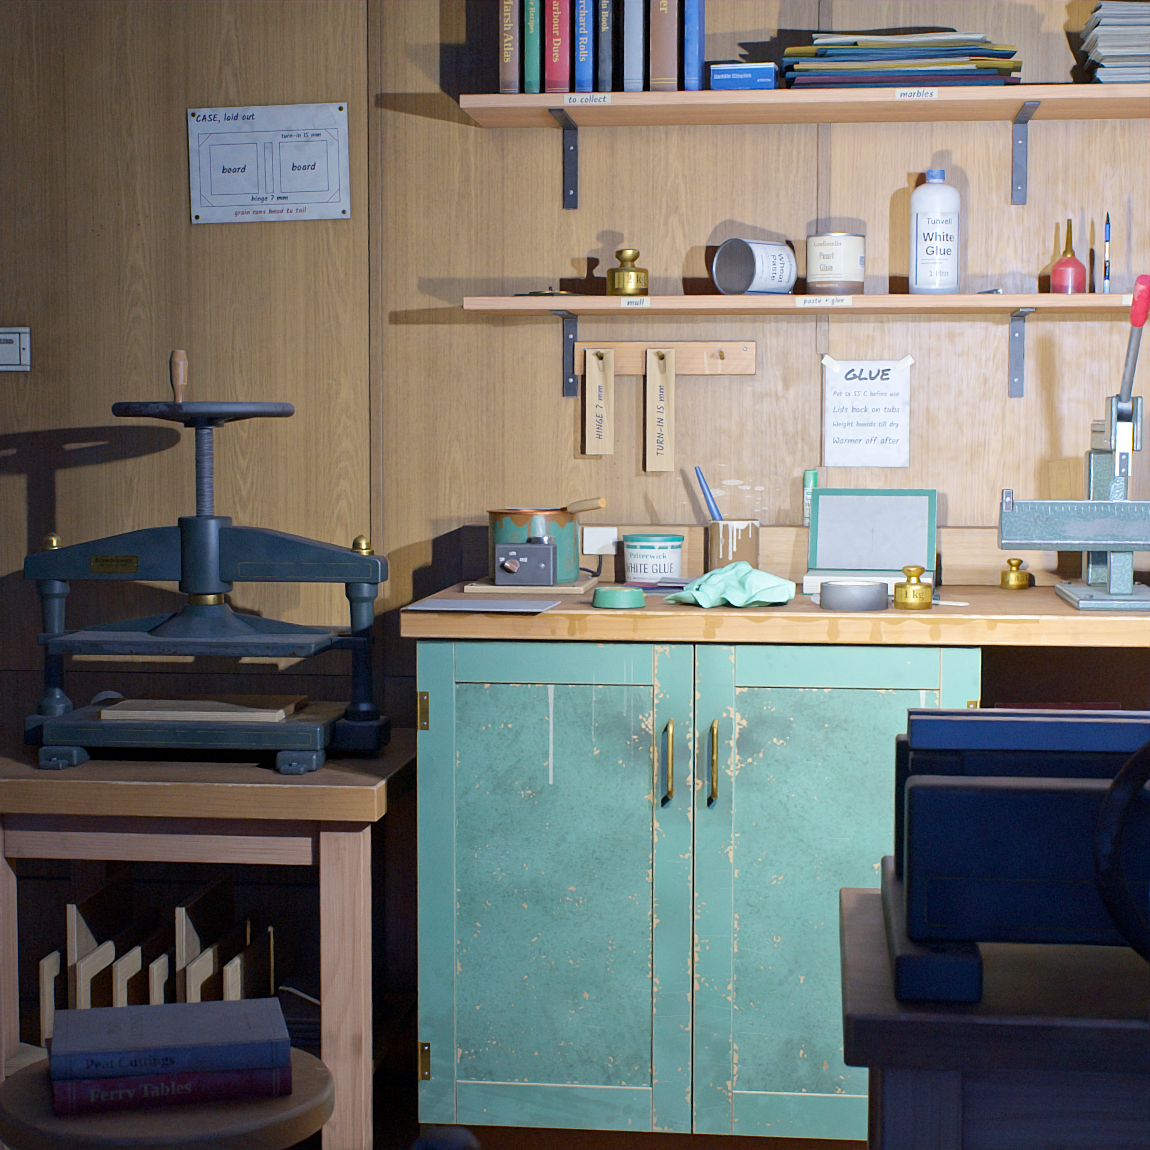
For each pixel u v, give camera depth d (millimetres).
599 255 3861
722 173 3825
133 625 3621
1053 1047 1650
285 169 3910
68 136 3957
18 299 3991
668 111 3651
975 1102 1705
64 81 3951
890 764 3196
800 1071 3245
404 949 3845
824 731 3203
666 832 3236
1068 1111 1697
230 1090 1910
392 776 3400
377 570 3539
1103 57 3518
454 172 3880
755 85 3647
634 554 3640
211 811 3313
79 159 3958
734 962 3245
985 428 3804
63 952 3560
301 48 3895
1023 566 3690
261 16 3900
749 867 3231
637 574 3640
